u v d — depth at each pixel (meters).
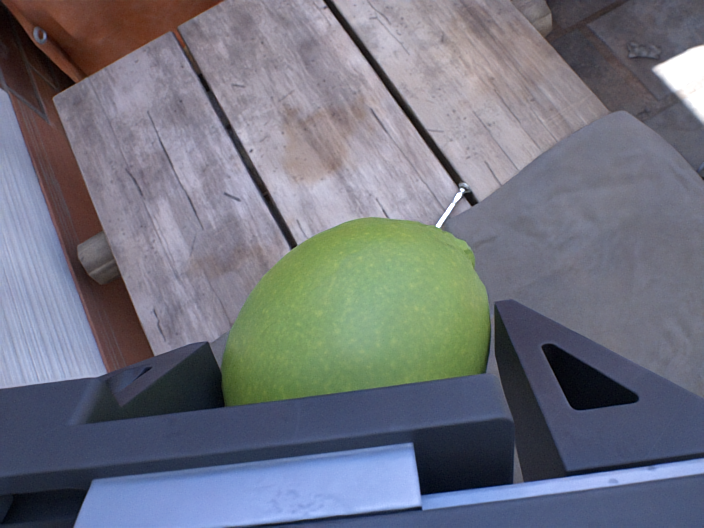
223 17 0.550
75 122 0.534
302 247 0.118
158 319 0.455
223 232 0.472
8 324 0.391
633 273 0.411
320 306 0.101
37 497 0.071
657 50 1.286
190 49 0.544
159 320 0.455
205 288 0.458
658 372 0.386
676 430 0.082
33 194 0.541
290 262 0.115
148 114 0.524
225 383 0.114
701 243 0.405
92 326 0.506
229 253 0.465
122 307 0.593
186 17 0.706
